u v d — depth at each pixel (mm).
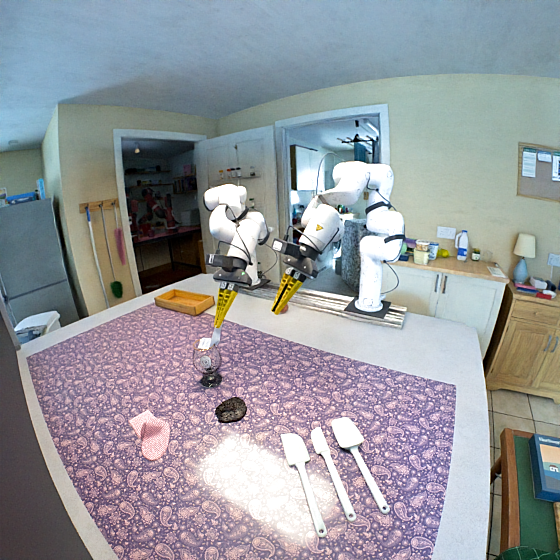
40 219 1641
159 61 1221
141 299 1414
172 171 4907
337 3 790
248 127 2497
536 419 1101
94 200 1836
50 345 904
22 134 1608
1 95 898
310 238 701
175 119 2283
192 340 980
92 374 747
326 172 5390
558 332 1095
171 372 787
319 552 290
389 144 1780
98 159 1774
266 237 1349
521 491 358
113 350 899
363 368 774
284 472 456
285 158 2407
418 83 1473
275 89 1940
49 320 1459
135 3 653
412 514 327
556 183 1108
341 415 600
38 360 786
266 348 918
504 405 1306
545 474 340
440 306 1561
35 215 1597
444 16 729
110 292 2106
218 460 486
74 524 285
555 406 1128
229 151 2443
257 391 706
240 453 506
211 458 490
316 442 516
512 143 1232
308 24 984
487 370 1504
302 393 690
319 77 1688
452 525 284
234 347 930
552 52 655
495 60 955
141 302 1370
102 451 469
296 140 4128
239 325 1090
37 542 142
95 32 757
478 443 436
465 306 1457
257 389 714
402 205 1891
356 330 1006
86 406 602
